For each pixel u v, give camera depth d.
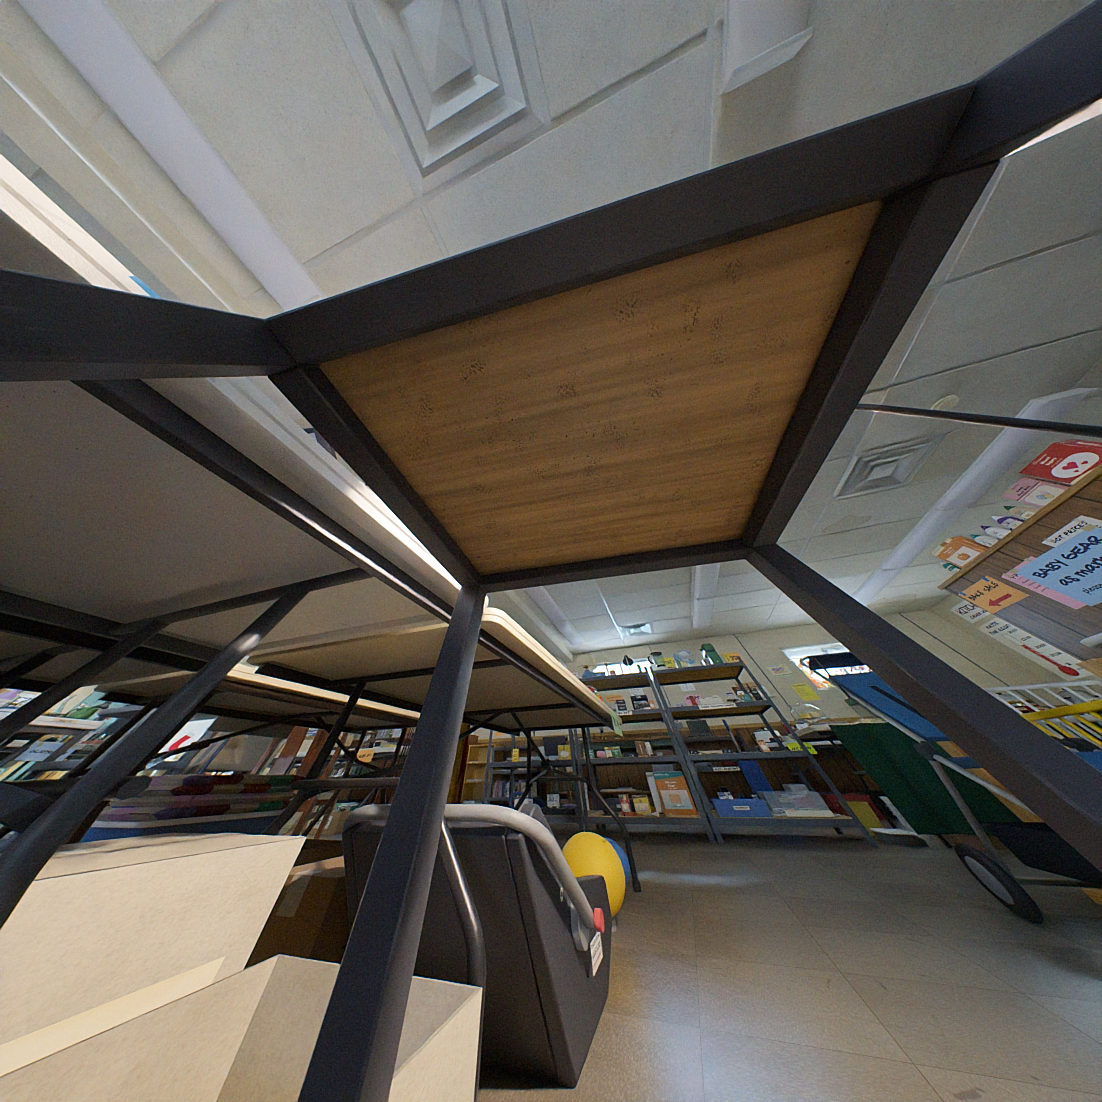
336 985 0.143
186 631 0.609
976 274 1.445
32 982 0.252
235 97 1.037
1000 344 1.680
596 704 1.212
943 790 1.693
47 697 0.375
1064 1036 0.452
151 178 1.172
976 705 0.180
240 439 0.274
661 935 0.766
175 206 1.229
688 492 0.309
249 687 0.877
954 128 0.123
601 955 0.584
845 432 2.097
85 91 1.024
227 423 0.248
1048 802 0.150
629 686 3.280
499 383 0.221
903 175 0.132
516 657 0.696
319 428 0.221
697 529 0.355
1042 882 0.829
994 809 1.587
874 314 0.172
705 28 0.956
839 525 2.882
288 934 0.534
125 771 0.232
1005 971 0.601
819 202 0.138
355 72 1.004
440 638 0.662
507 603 3.706
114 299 0.109
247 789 0.862
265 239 1.259
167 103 1.008
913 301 0.168
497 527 0.346
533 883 0.462
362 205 1.235
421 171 1.173
